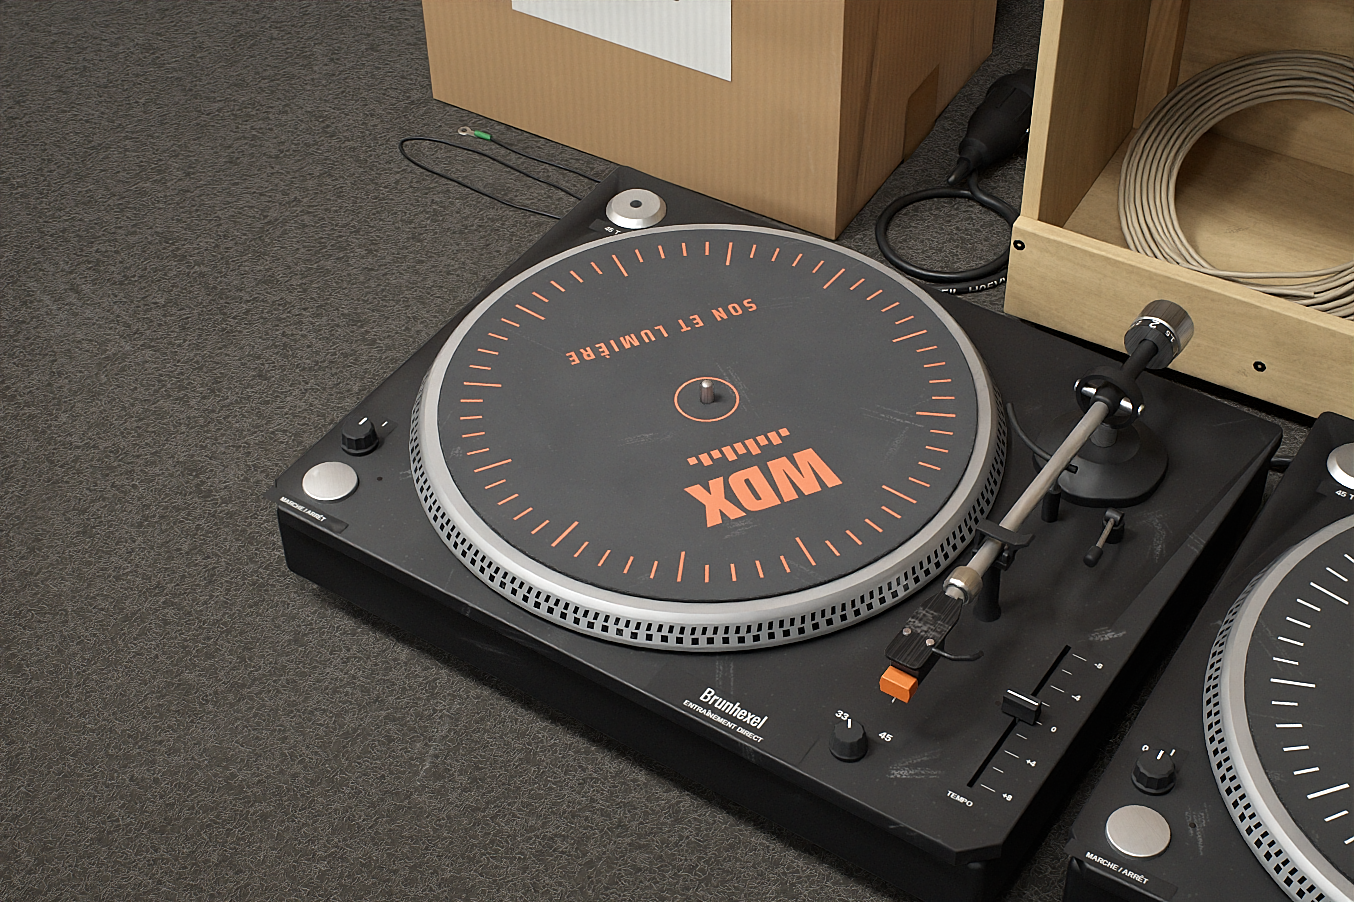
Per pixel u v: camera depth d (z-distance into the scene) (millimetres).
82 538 1368
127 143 1641
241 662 1298
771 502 1223
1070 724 1144
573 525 1213
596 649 1184
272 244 1559
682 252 1370
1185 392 1312
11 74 1702
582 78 1576
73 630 1317
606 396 1283
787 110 1496
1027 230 1419
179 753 1253
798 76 1473
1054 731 1141
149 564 1352
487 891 1186
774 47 1468
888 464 1241
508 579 1200
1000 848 1097
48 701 1280
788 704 1156
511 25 1580
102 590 1338
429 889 1187
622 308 1335
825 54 1450
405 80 1690
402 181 1605
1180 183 1511
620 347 1312
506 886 1188
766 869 1192
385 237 1562
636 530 1210
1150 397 1310
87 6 1764
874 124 1534
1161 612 1198
